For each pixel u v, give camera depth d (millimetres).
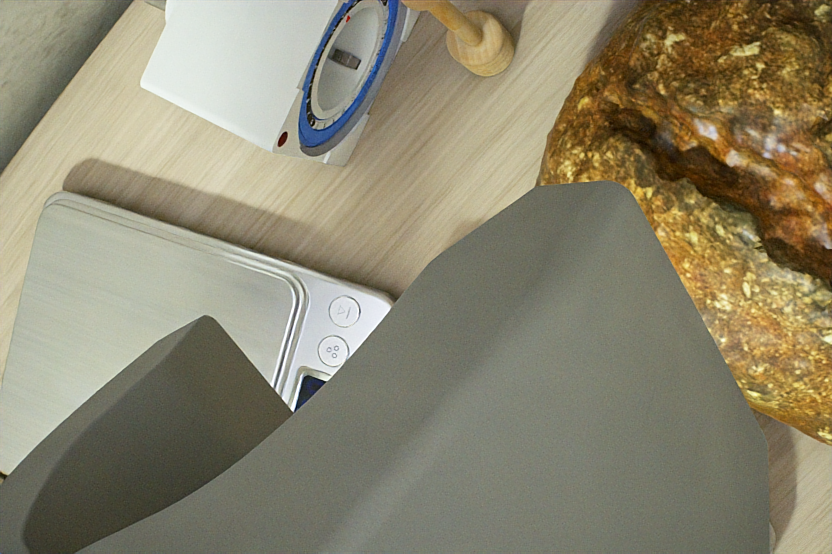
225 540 107
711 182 291
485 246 143
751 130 279
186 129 417
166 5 359
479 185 385
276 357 386
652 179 293
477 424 107
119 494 161
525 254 133
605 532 120
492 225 150
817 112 271
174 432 173
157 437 170
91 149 429
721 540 141
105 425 163
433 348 118
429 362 116
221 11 330
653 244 149
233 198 412
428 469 102
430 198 390
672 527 130
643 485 127
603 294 129
